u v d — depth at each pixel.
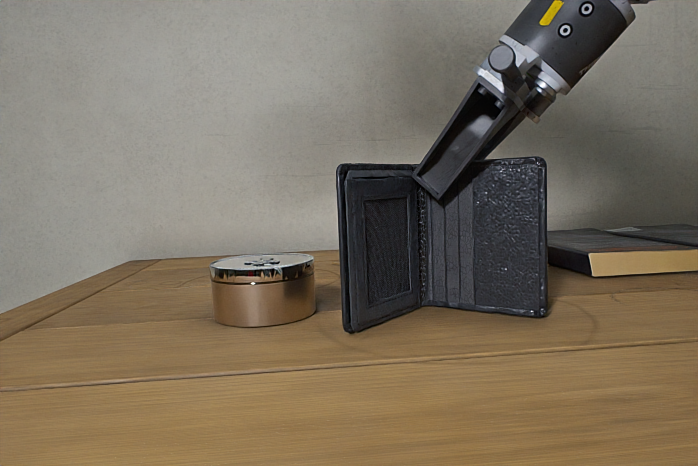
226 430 0.193
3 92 0.676
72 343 0.315
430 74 0.724
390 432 0.186
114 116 0.691
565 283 0.433
